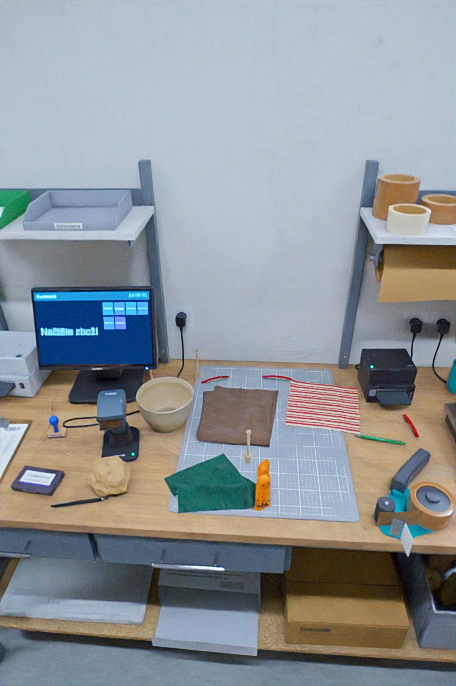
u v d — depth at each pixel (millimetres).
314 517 1082
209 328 1575
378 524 1053
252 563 1126
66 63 1178
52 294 1341
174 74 1174
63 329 1363
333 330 1541
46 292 1340
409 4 1058
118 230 1152
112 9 1108
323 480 1174
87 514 1102
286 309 1513
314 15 1084
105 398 1164
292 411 1395
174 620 1521
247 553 1106
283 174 1286
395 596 1439
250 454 1218
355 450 1262
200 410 1407
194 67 1162
